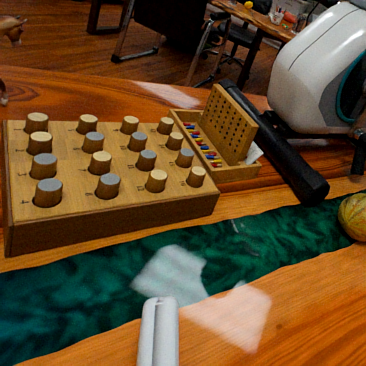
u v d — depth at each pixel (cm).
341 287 51.9
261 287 45.6
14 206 35.0
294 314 44.2
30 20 255.6
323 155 91.6
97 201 40.0
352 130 83.3
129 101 72.9
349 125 86.5
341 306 48.7
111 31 301.6
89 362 30.6
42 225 35.5
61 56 227.8
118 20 342.5
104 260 39.5
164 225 47.8
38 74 67.1
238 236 52.0
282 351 39.1
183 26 236.7
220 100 69.1
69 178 41.2
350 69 72.4
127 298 36.9
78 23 290.7
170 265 42.6
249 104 84.8
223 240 50.0
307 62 70.9
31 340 30.2
